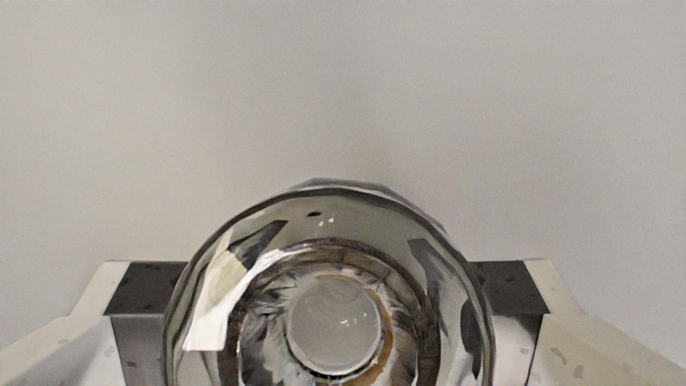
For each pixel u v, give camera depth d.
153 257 0.213
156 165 0.217
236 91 0.219
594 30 0.220
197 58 0.221
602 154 0.215
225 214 0.214
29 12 0.224
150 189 0.216
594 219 0.212
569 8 0.221
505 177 0.214
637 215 0.212
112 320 0.085
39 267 0.213
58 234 0.214
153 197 0.215
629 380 0.075
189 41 0.222
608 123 0.216
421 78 0.219
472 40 0.220
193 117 0.218
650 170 0.214
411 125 0.217
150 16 0.223
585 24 0.220
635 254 0.210
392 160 0.215
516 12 0.221
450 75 0.219
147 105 0.219
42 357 0.075
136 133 0.218
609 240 0.211
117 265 0.096
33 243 0.214
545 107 0.217
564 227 0.212
